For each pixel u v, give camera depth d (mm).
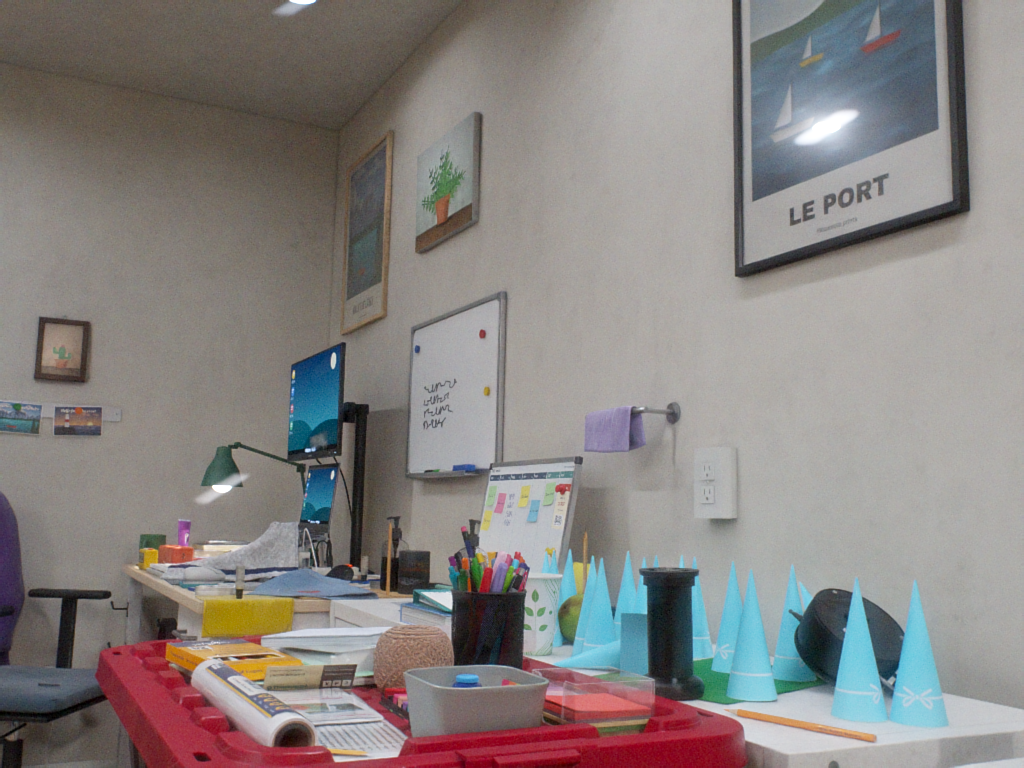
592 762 761
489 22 2688
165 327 3509
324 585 2485
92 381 3382
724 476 1636
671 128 1894
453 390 2678
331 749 788
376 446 3219
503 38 2600
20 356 3288
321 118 3764
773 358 1593
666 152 1902
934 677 989
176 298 3536
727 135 1742
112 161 3482
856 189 1453
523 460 2164
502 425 2419
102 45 3207
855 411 1432
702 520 1719
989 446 1234
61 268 3372
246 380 3622
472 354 2588
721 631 1295
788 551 1529
